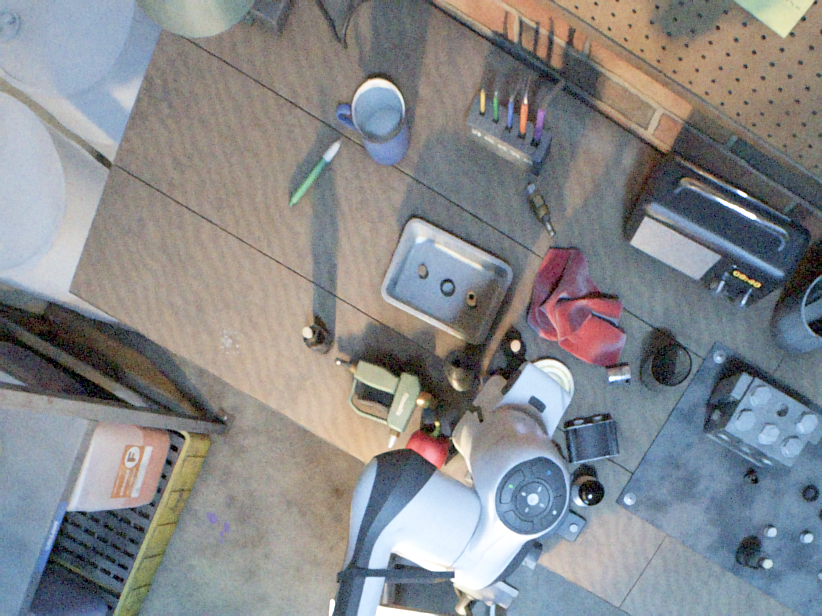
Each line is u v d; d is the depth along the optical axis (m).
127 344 1.944
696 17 0.671
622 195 0.986
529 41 0.899
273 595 2.131
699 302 1.020
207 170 1.011
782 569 1.121
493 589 1.029
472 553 0.576
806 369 1.037
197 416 1.841
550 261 1.007
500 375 0.747
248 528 2.076
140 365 1.959
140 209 1.031
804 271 0.999
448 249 1.014
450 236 0.980
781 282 0.878
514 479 0.512
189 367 1.952
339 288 1.046
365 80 0.965
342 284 1.044
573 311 0.987
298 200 1.010
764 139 0.787
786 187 0.888
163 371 1.960
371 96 0.931
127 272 1.058
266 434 1.993
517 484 0.514
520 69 0.950
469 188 0.996
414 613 1.229
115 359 1.958
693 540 1.117
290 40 0.957
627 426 1.077
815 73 0.654
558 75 0.935
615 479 1.101
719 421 1.001
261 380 1.092
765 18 0.621
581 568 1.146
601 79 0.891
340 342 1.068
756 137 0.789
